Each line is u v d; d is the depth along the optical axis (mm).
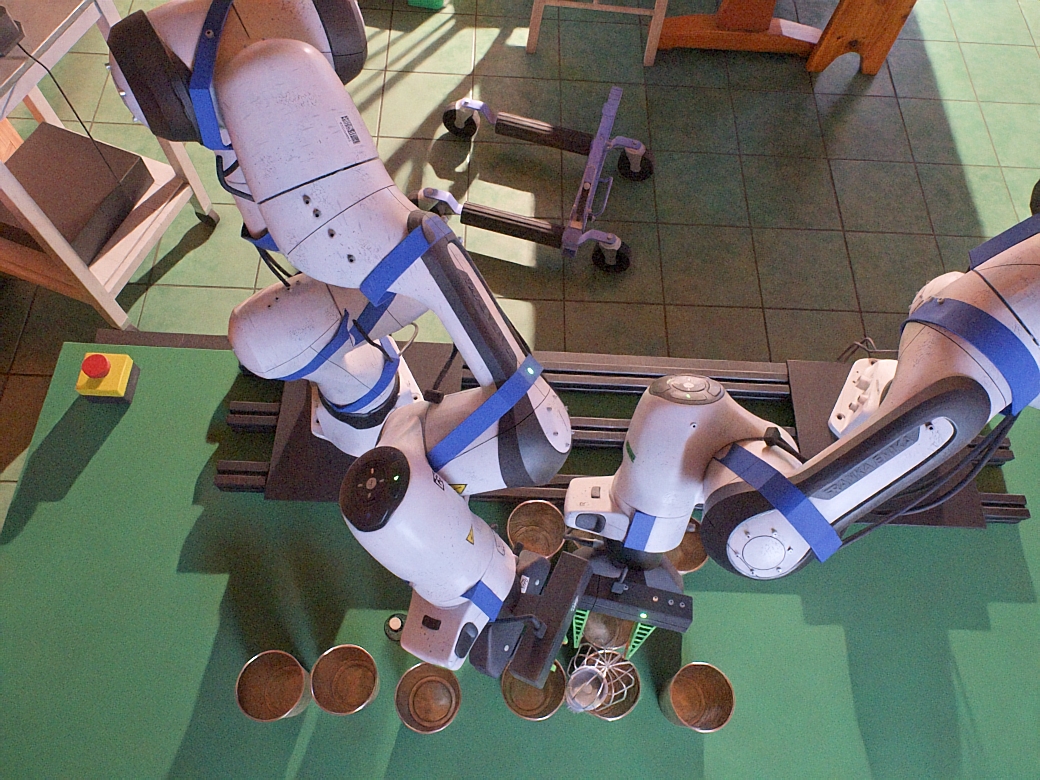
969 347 599
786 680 1135
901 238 2490
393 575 1164
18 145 2361
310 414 1220
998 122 2747
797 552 637
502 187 2477
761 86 2751
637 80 2724
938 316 622
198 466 1219
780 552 635
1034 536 1258
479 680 1107
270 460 1231
